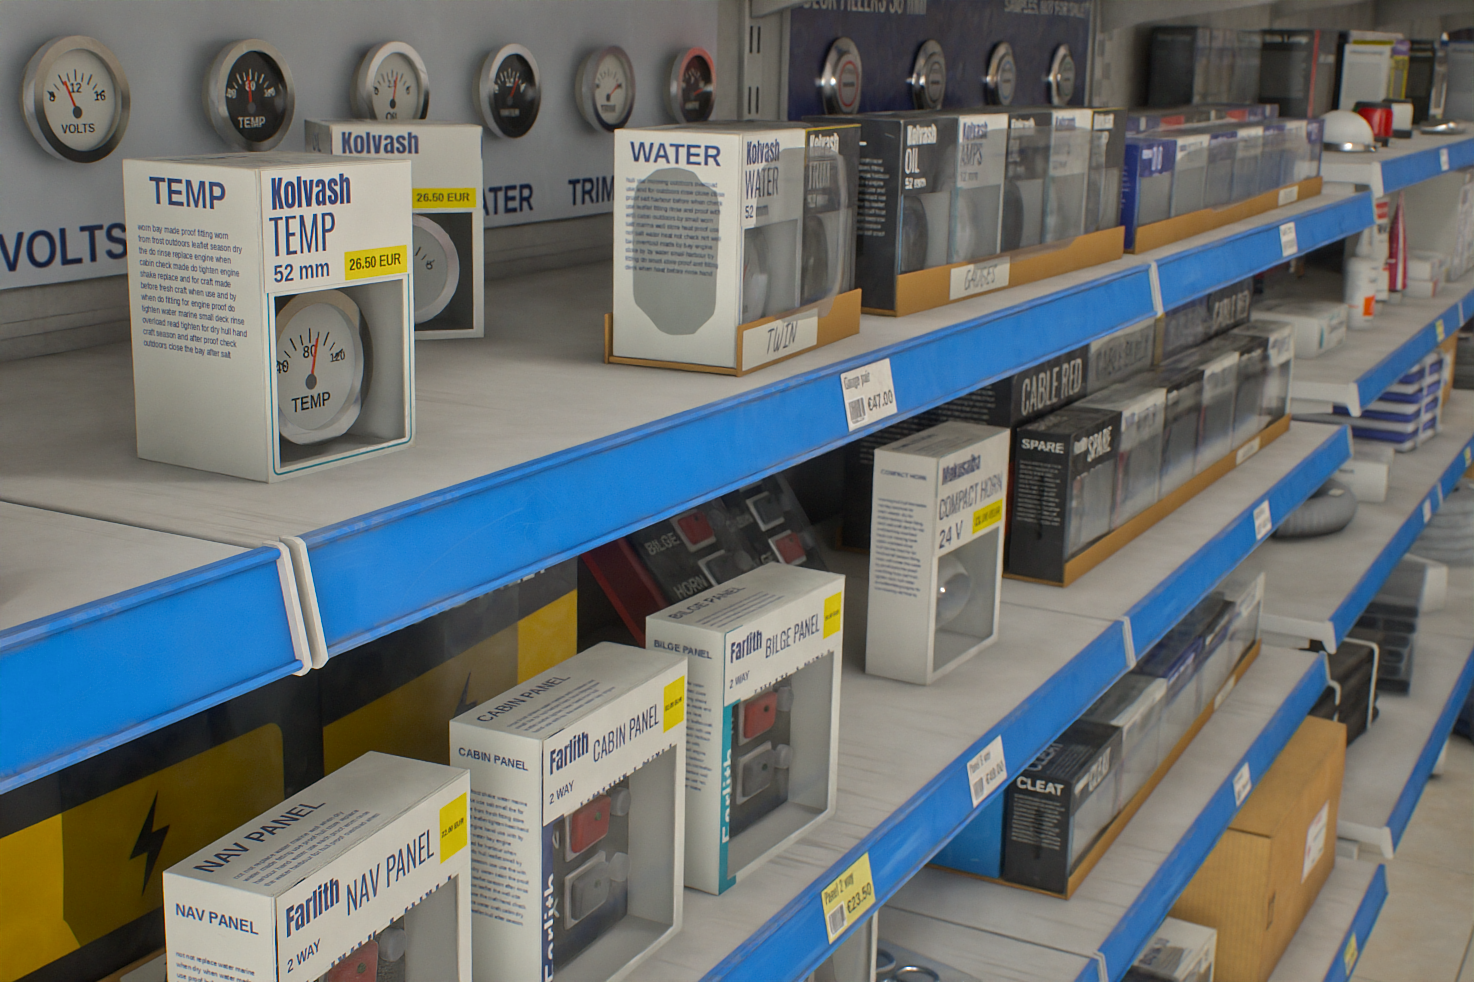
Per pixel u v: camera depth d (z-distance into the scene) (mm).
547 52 1306
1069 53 2272
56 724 519
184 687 561
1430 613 3465
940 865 1755
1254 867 2041
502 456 746
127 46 971
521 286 1249
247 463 695
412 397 754
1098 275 1389
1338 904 2316
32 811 815
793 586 1071
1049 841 1697
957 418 1634
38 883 824
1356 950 2258
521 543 713
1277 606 2548
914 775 1192
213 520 638
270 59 1045
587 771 867
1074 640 1472
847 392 969
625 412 839
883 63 1809
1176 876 1799
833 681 1103
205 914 687
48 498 662
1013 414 1612
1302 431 2308
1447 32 4965
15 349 943
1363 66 3265
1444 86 3700
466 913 805
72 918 843
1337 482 3033
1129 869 1767
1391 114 2773
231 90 1023
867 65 1777
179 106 1008
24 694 511
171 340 704
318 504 663
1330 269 3690
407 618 649
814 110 1689
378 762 798
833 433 953
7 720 505
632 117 1416
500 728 841
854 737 1255
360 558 633
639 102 1422
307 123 1031
